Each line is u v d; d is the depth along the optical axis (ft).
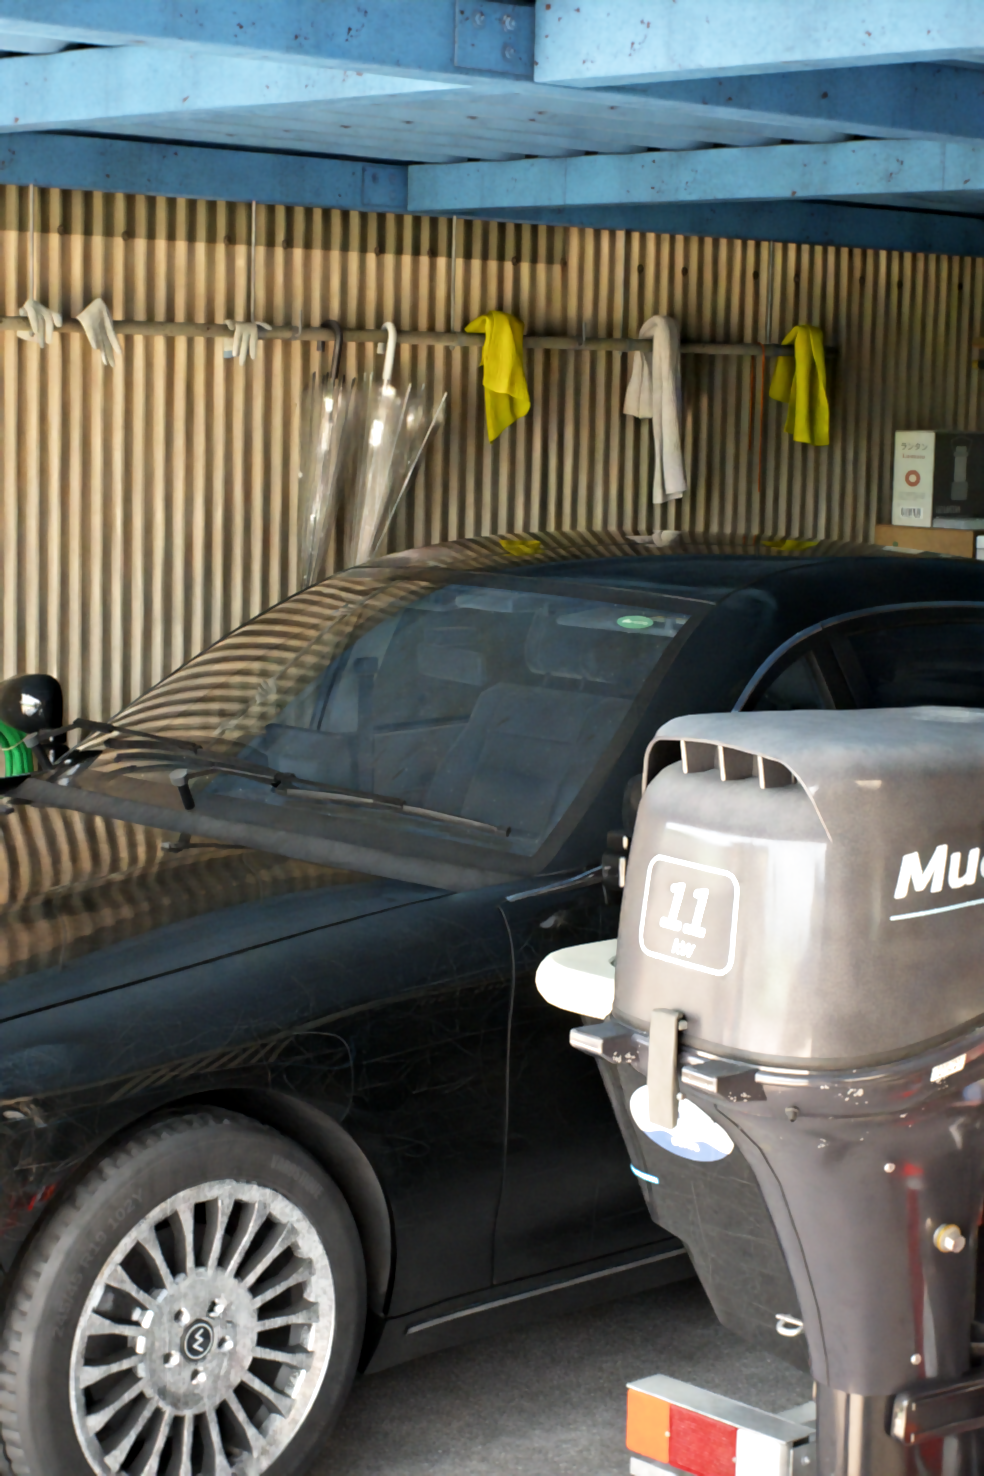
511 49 13.368
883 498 30.045
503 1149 15.701
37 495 22.573
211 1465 14.554
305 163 23.677
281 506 24.316
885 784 8.686
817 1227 9.280
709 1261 11.854
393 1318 15.368
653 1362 17.577
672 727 9.219
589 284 26.625
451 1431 16.351
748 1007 8.744
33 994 14.327
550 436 26.523
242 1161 14.396
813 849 8.655
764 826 8.744
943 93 15.720
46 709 20.447
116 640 23.286
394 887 16.006
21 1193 13.561
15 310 22.245
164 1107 14.510
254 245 23.471
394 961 15.203
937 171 20.414
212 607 23.982
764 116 14.923
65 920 15.405
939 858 8.758
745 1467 12.227
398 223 24.956
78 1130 13.742
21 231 22.264
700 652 17.858
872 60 12.285
